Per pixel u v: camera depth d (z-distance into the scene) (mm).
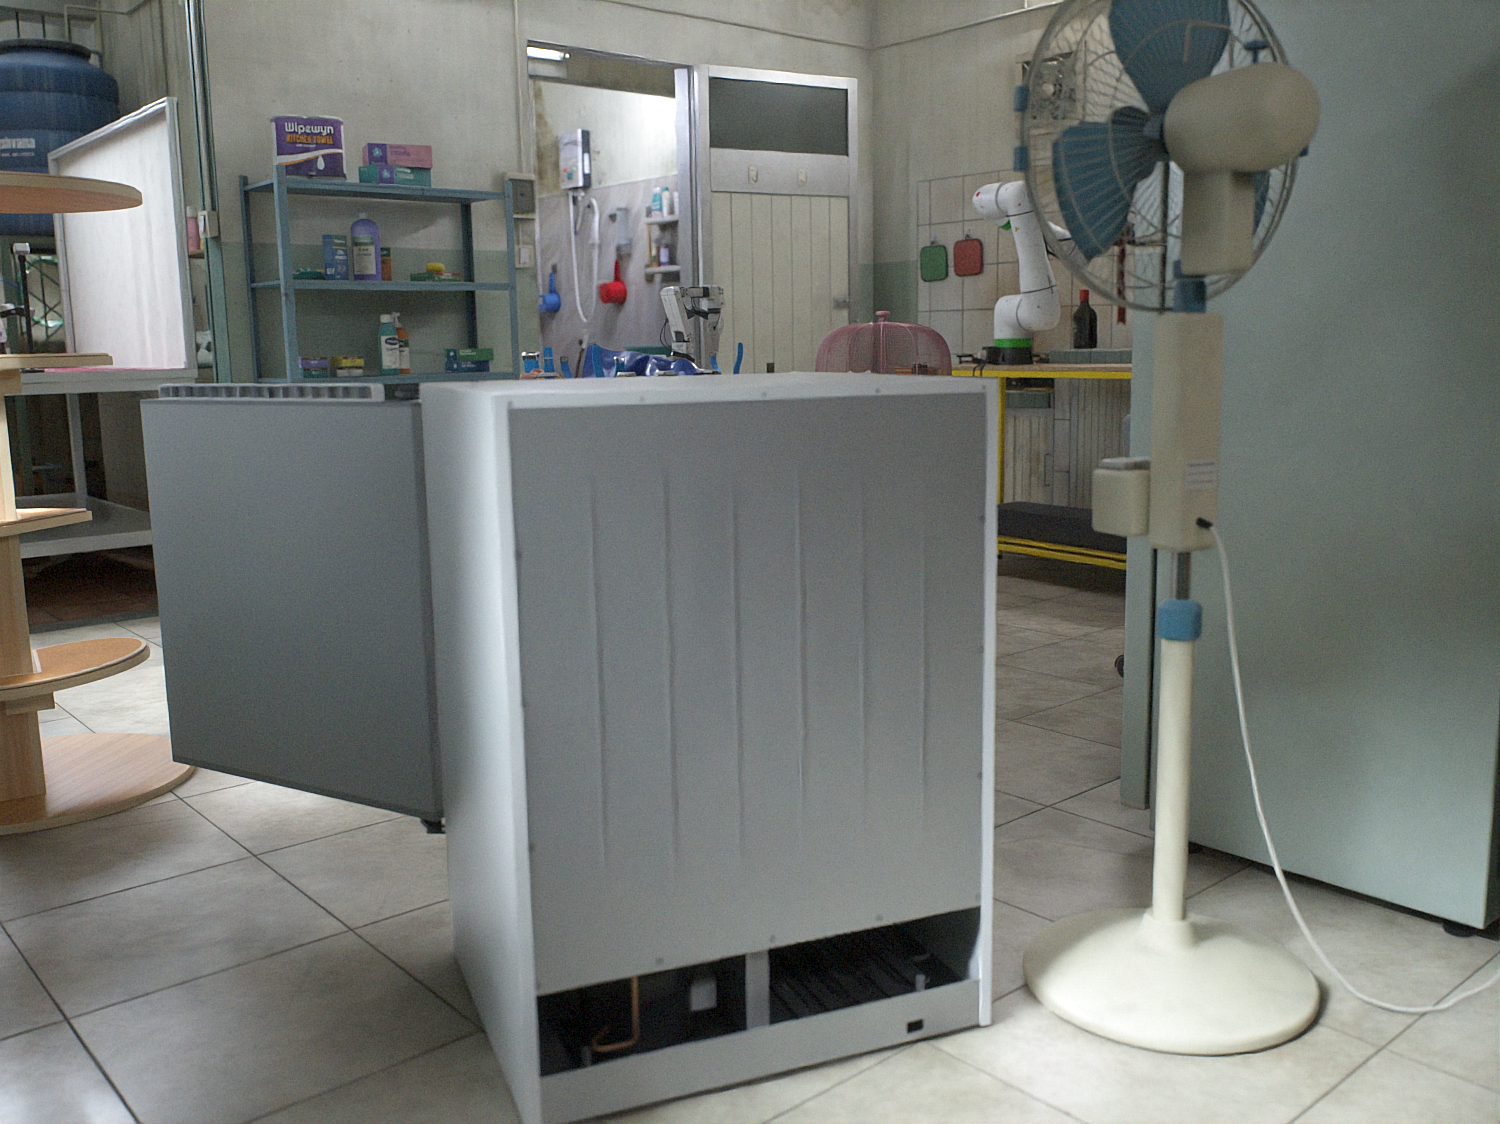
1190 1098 1514
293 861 2267
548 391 1381
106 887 2169
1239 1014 1631
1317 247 1911
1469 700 1823
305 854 2298
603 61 6749
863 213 6360
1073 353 4932
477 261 5041
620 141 7889
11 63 6354
